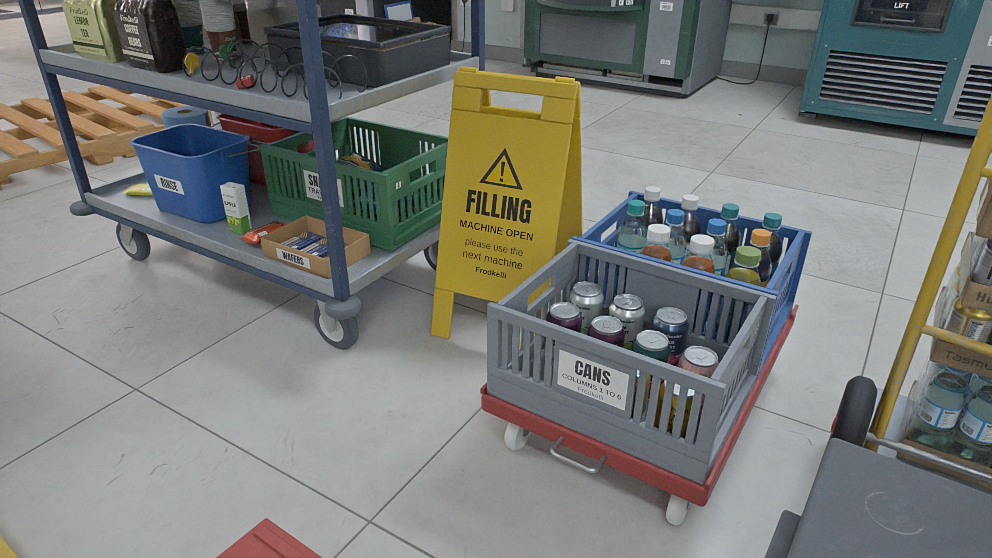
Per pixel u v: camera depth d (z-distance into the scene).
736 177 2.574
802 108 3.132
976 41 2.691
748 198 2.397
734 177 2.574
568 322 1.220
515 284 1.521
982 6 2.637
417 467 1.265
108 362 1.541
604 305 1.368
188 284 1.847
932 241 2.107
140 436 1.332
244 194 1.634
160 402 1.422
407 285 1.851
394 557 1.094
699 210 1.491
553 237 1.462
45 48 1.654
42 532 1.132
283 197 1.709
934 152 2.838
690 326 1.273
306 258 1.481
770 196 2.414
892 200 2.388
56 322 1.681
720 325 1.239
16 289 1.818
